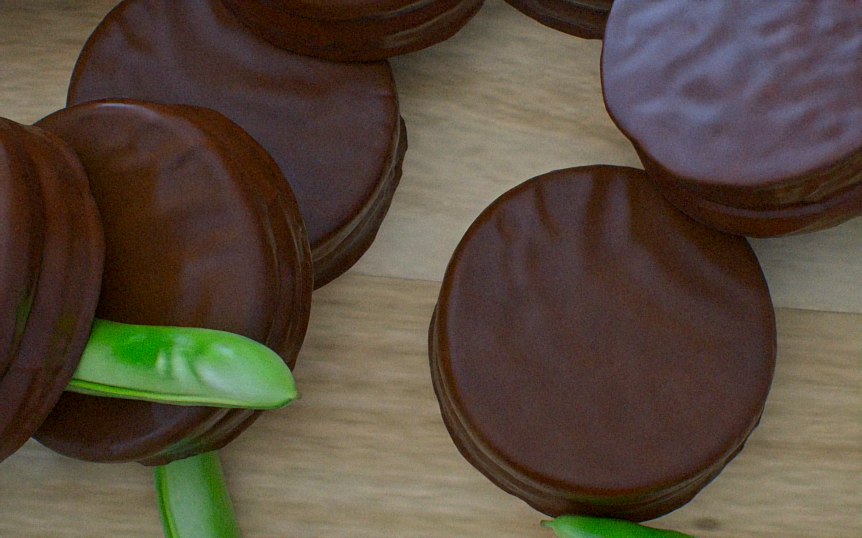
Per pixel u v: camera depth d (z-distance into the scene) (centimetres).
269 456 38.5
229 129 36.6
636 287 37.5
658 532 37.3
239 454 38.5
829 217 35.7
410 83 40.6
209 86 38.3
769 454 38.7
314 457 38.5
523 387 36.9
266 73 38.5
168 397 32.4
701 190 35.8
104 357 33.1
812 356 39.2
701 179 35.3
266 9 37.7
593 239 37.7
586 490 36.6
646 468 36.5
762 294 37.4
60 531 38.1
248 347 31.8
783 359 39.2
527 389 36.9
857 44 35.5
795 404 38.9
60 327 32.9
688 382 37.0
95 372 33.2
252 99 38.3
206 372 31.7
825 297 39.5
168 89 38.4
